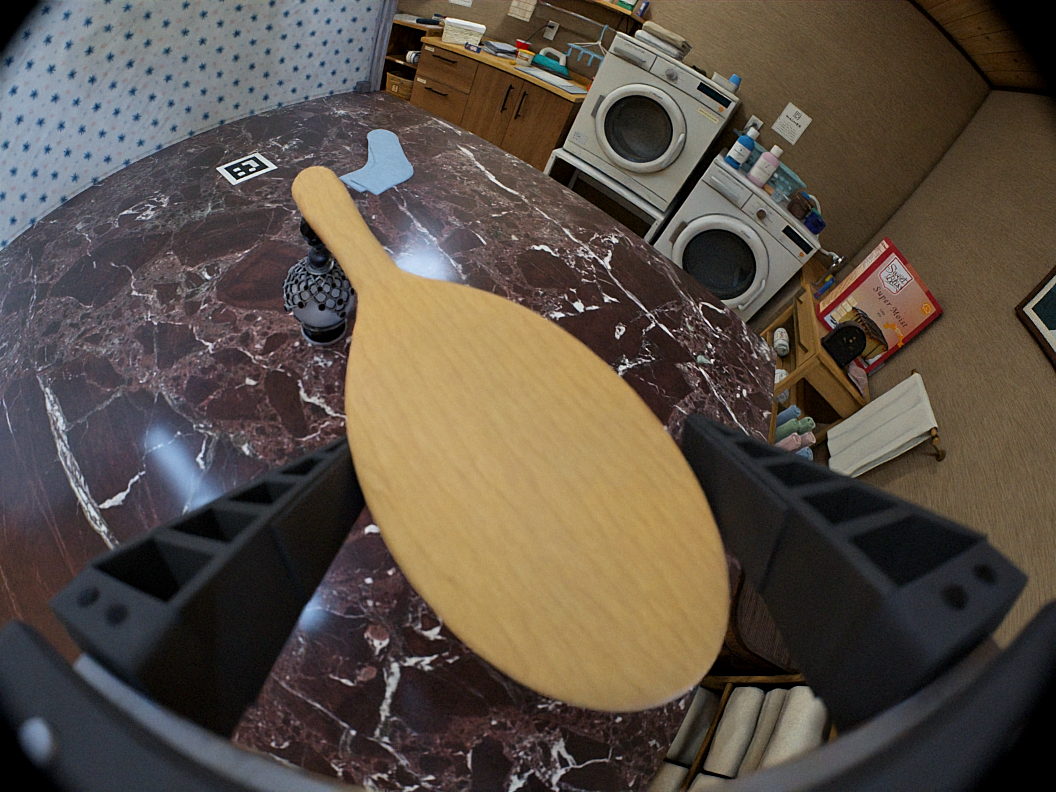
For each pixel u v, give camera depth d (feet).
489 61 5.176
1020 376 1.302
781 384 3.769
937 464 1.990
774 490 0.194
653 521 0.264
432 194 1.821
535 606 0.243
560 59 5.592
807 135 4.522
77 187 1.028
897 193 4.028
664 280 2.090
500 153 2.346
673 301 1.999
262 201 1.434
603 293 1.805
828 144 4.382
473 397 0.318
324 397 1.086
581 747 0.758
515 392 0.318
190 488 0.797
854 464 2.802
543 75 5.282
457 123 6.381
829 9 2.763
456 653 0.833
